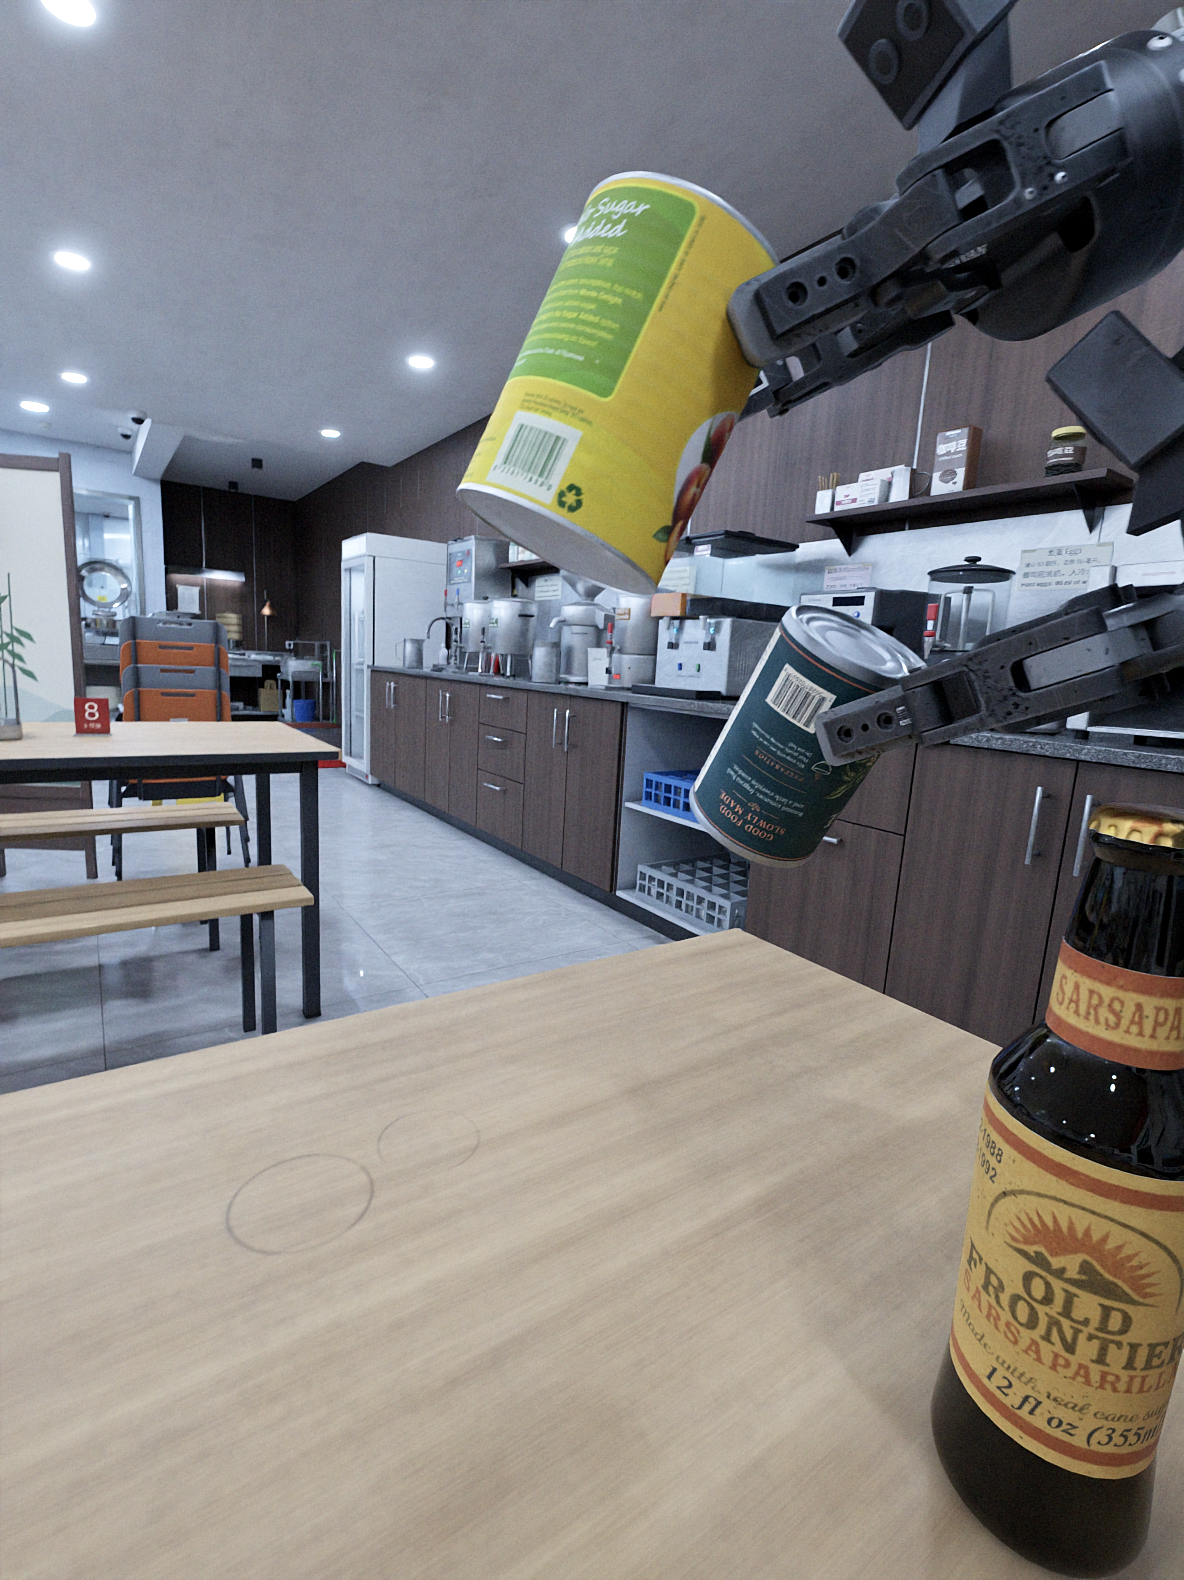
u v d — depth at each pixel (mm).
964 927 1731
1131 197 227
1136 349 213
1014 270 259
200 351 4036
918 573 2419
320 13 1834
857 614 2073
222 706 2947
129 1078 442
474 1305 301
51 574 2840
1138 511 227
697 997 593
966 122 242
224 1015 2005
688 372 219
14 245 3028
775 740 307
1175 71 222
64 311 3627
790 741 303
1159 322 1861
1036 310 260
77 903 1569
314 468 7345
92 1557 212
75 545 2833
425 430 5251
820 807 318
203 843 2589
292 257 3000
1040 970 1596
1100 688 196
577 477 217
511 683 3440
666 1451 250
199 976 2229
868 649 313
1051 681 204
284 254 2980
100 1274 306
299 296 3333
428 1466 241
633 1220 352
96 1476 233
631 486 221
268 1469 237
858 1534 229
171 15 1865
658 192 211
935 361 2343
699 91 2015
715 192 2440
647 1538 224
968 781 1704
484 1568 215
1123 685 195
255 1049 482
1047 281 251
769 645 314
